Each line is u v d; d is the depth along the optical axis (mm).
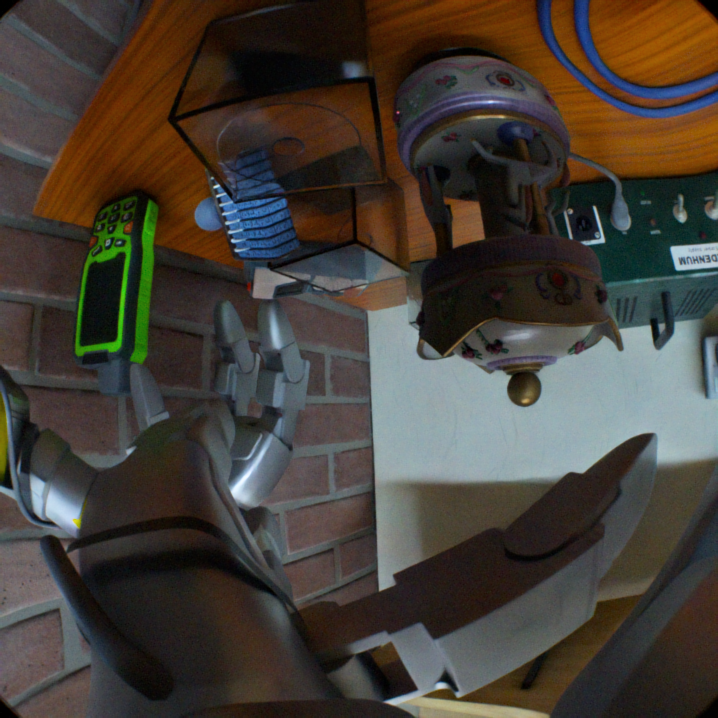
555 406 570
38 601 242
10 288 266
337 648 56
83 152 211
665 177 252
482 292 145
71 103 303
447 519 648
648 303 327
